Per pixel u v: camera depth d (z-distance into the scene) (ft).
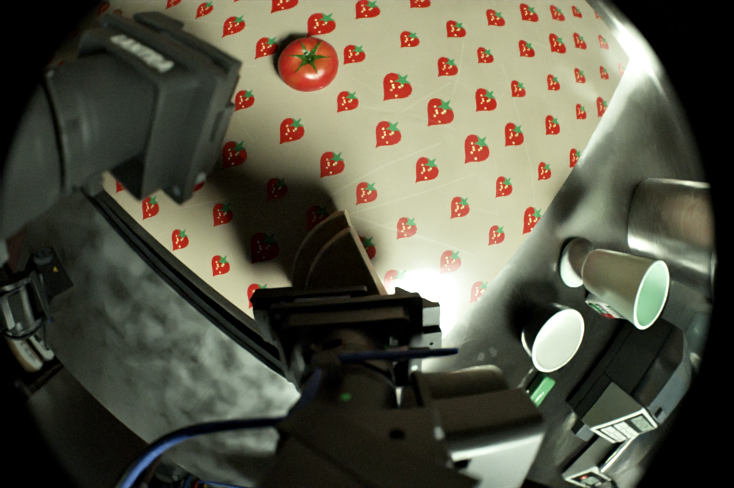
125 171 0.416
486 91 1.026
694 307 1.409
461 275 1.178
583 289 1.242
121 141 0.325
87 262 1.393
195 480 4.195
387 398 0.506
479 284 1.191
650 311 0.786
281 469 0.274
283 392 1.628
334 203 1.091
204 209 1.063
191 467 1.760
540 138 1.076
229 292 1.136
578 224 1.168
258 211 1.079
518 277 1.200
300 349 0.762
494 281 1.195
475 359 1.271
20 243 3.654
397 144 1.058
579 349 1.322
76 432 2.573
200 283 1.124
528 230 1.156
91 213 1.336
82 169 0.282
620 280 0.815
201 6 0.871
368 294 0.870
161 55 0.312
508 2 0.929
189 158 0.405
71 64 0.223
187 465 1.754
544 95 1.034
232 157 1.031
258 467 1.766
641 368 1.039
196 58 0.324
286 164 1.050
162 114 0.317
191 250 1.092
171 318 1.497
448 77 1.009
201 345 1.540
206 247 1.094
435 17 0.948
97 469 2.410
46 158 0.213
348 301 0.720
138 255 1.415
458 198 1.112
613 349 1.281
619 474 1.349
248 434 1.691
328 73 0.873
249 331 3.162
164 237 1.073
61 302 1.376
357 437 0.312
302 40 0.828
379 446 0.296
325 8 0.921
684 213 0.788
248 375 1.593
